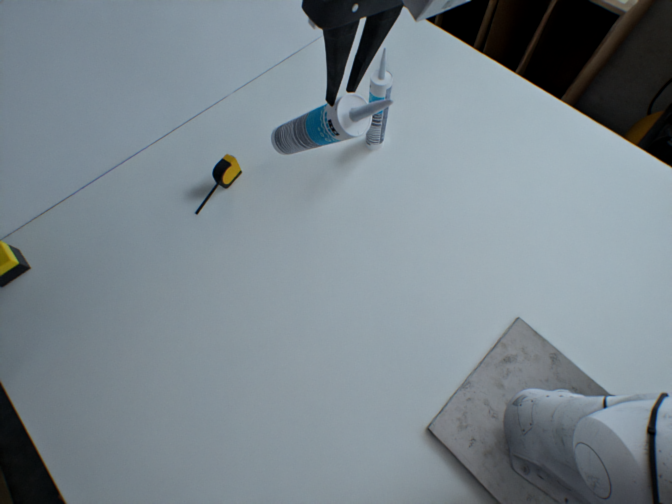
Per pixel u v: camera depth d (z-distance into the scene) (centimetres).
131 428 67.5
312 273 80.6
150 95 86.8
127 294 78.5
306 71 107.7
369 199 88.8
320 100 102.7
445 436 65.8
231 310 77.0
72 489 63.5
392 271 80.8
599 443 34.4
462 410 67.6
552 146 95.7
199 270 80.9
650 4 143.5
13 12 60.0
